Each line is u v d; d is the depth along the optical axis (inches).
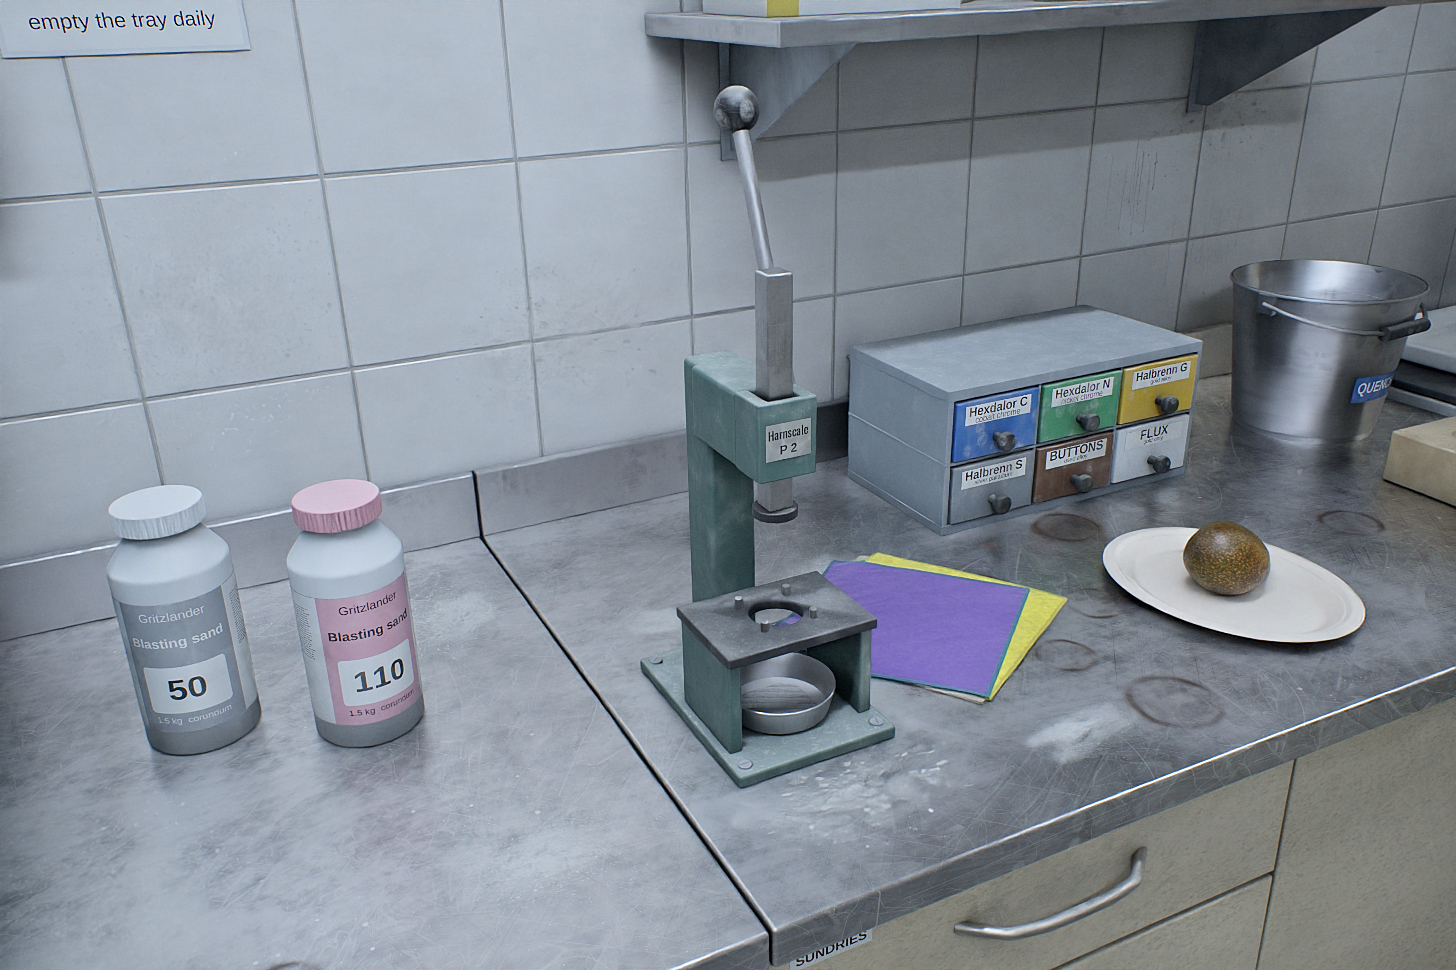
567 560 52.79
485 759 39.59
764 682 42.42
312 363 49.57
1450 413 67.48
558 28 49.40
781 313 35.41
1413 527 53.94
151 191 44.85
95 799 38.29
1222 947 44.39
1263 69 61.79
